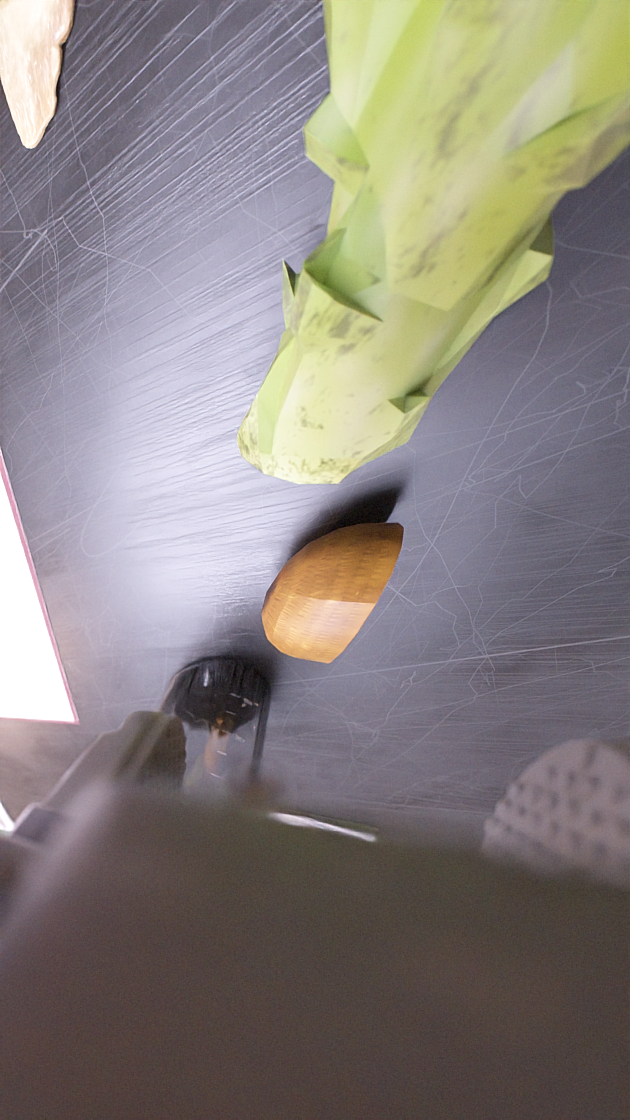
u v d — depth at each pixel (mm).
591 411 111
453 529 142
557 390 111
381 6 65
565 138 60
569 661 152
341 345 91
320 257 83
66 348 159
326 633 144
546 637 150
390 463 138
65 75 114
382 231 78
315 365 97
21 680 334
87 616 252
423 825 241
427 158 68
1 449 201
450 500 137
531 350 109
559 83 59
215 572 193
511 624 153
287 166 107
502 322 108
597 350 104
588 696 157
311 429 108
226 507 171
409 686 187
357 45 69
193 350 141
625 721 157
